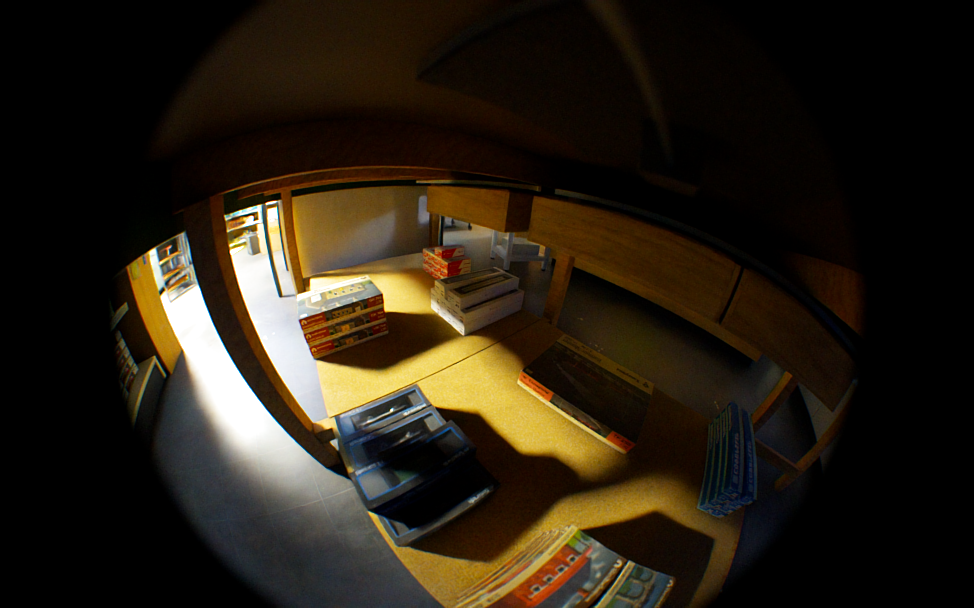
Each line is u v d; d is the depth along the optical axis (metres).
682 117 0.082
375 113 0.213
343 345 0.629
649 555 0.135
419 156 0.329
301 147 0.189
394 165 0.308
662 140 0.080
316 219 1.067
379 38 0.061
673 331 1.334
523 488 0.343
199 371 0.379
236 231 2.251
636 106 0.102
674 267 0.322
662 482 0.298
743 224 0.297
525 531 0.254
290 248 0.933
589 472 0.368
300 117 0.149
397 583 0.165
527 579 0.106
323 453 0.387
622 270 0.411
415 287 1.098
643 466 0.355
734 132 0.053
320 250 1.168
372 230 1.384
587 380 0.570
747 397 0.632
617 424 0.430
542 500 0.316
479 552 0.210
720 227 0.431
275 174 0.178
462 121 0.282
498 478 0.363
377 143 0.269
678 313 1.394
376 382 0.550
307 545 0.158
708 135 0.081
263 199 0.539
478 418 0.503
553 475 0.370
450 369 0.644
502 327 0.873
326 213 1.100
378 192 1.290
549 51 0.069
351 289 0.676
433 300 0.908
